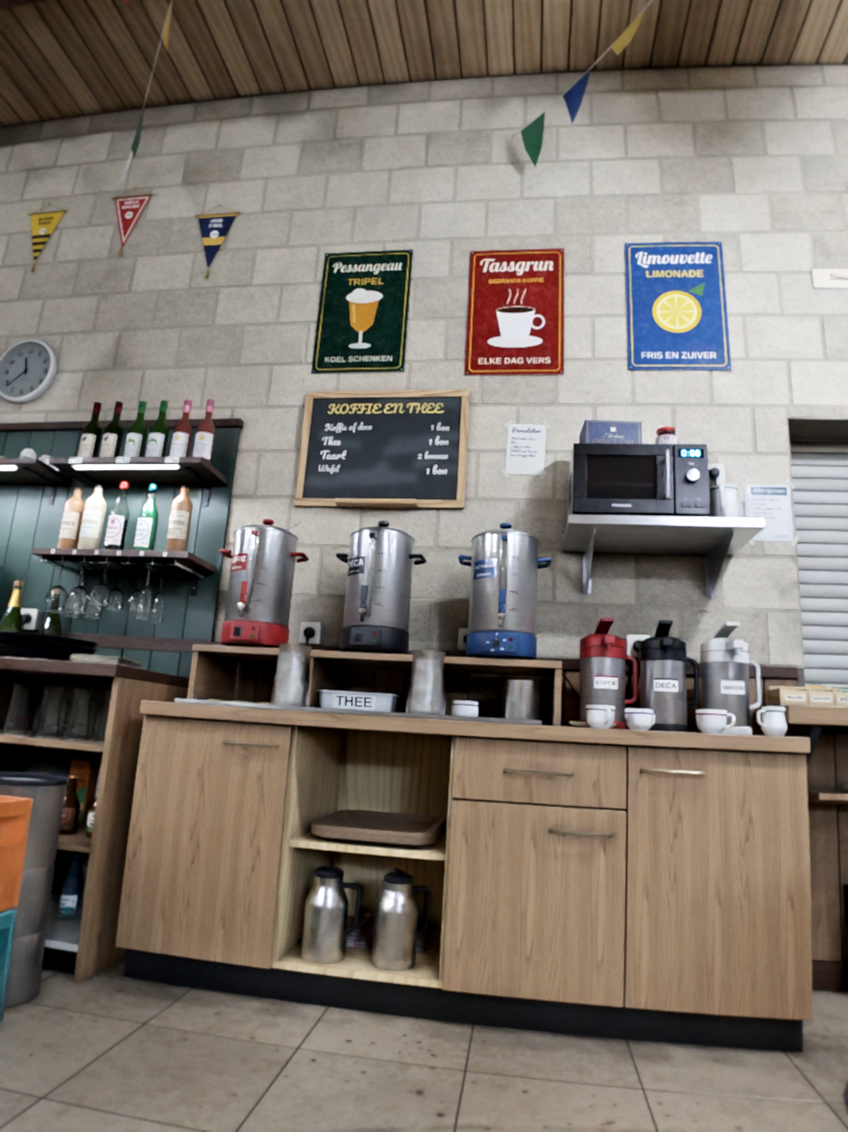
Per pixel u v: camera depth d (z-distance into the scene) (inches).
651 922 68.95
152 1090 53.38
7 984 65.79
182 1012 69.08
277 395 116.01
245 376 117.73
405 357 114.40
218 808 77.70
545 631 100.70
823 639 103.56
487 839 73.07
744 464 102.43
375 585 89.41
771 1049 66.88
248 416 115.78
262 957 73.22
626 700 88.55
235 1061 59.64
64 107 136.82
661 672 86.54
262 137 130.27
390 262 118.97
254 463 113.54
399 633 89.29
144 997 71.95
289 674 82.81
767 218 111.64
